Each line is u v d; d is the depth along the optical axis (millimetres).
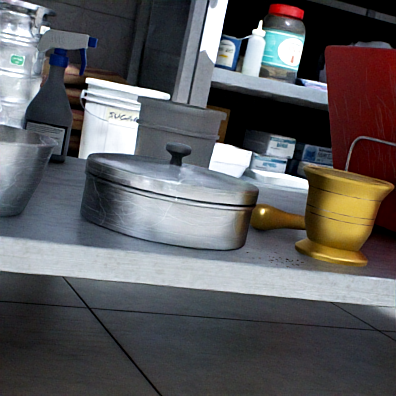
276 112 3568
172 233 910
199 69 2784
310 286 941
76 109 2930
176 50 2973
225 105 3469
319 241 1026
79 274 830
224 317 1496
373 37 3676
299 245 1042
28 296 1378
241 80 2869
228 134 3502
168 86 2999
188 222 911
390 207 1356
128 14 3263
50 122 1409
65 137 1422
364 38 3660
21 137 989
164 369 1164
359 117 1385
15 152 838
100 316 1349
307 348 1409
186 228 912
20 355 1105
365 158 1395
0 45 2362
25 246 802
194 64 2796
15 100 2422
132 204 912
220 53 2933
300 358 1345
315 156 3523
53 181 1206
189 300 1563
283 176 3129
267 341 1402
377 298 981
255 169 3277
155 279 864
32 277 1499
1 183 843
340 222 1006
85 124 2778
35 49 2436
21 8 2377
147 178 901
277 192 1676
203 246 924
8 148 830
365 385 1276
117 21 3252
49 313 1310
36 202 1008
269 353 1337
